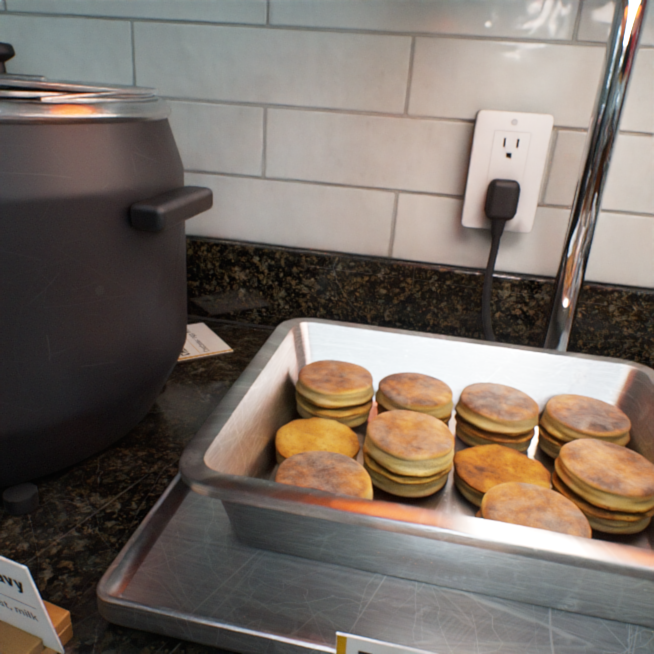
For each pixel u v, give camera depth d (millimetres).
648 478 396
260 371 450
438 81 614
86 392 392
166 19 646
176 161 447
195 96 669
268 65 642
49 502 417
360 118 642
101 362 394
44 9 668
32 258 341
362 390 491
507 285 661
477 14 586
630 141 599
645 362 661
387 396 484
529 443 480
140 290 410
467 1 584
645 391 481
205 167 696
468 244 666
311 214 690
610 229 631
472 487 411
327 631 317
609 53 481
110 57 673
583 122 601
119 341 402
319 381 495
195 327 721
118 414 431
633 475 397
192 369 621
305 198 685
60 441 401
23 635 298
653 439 443
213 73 656
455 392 533
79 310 371
